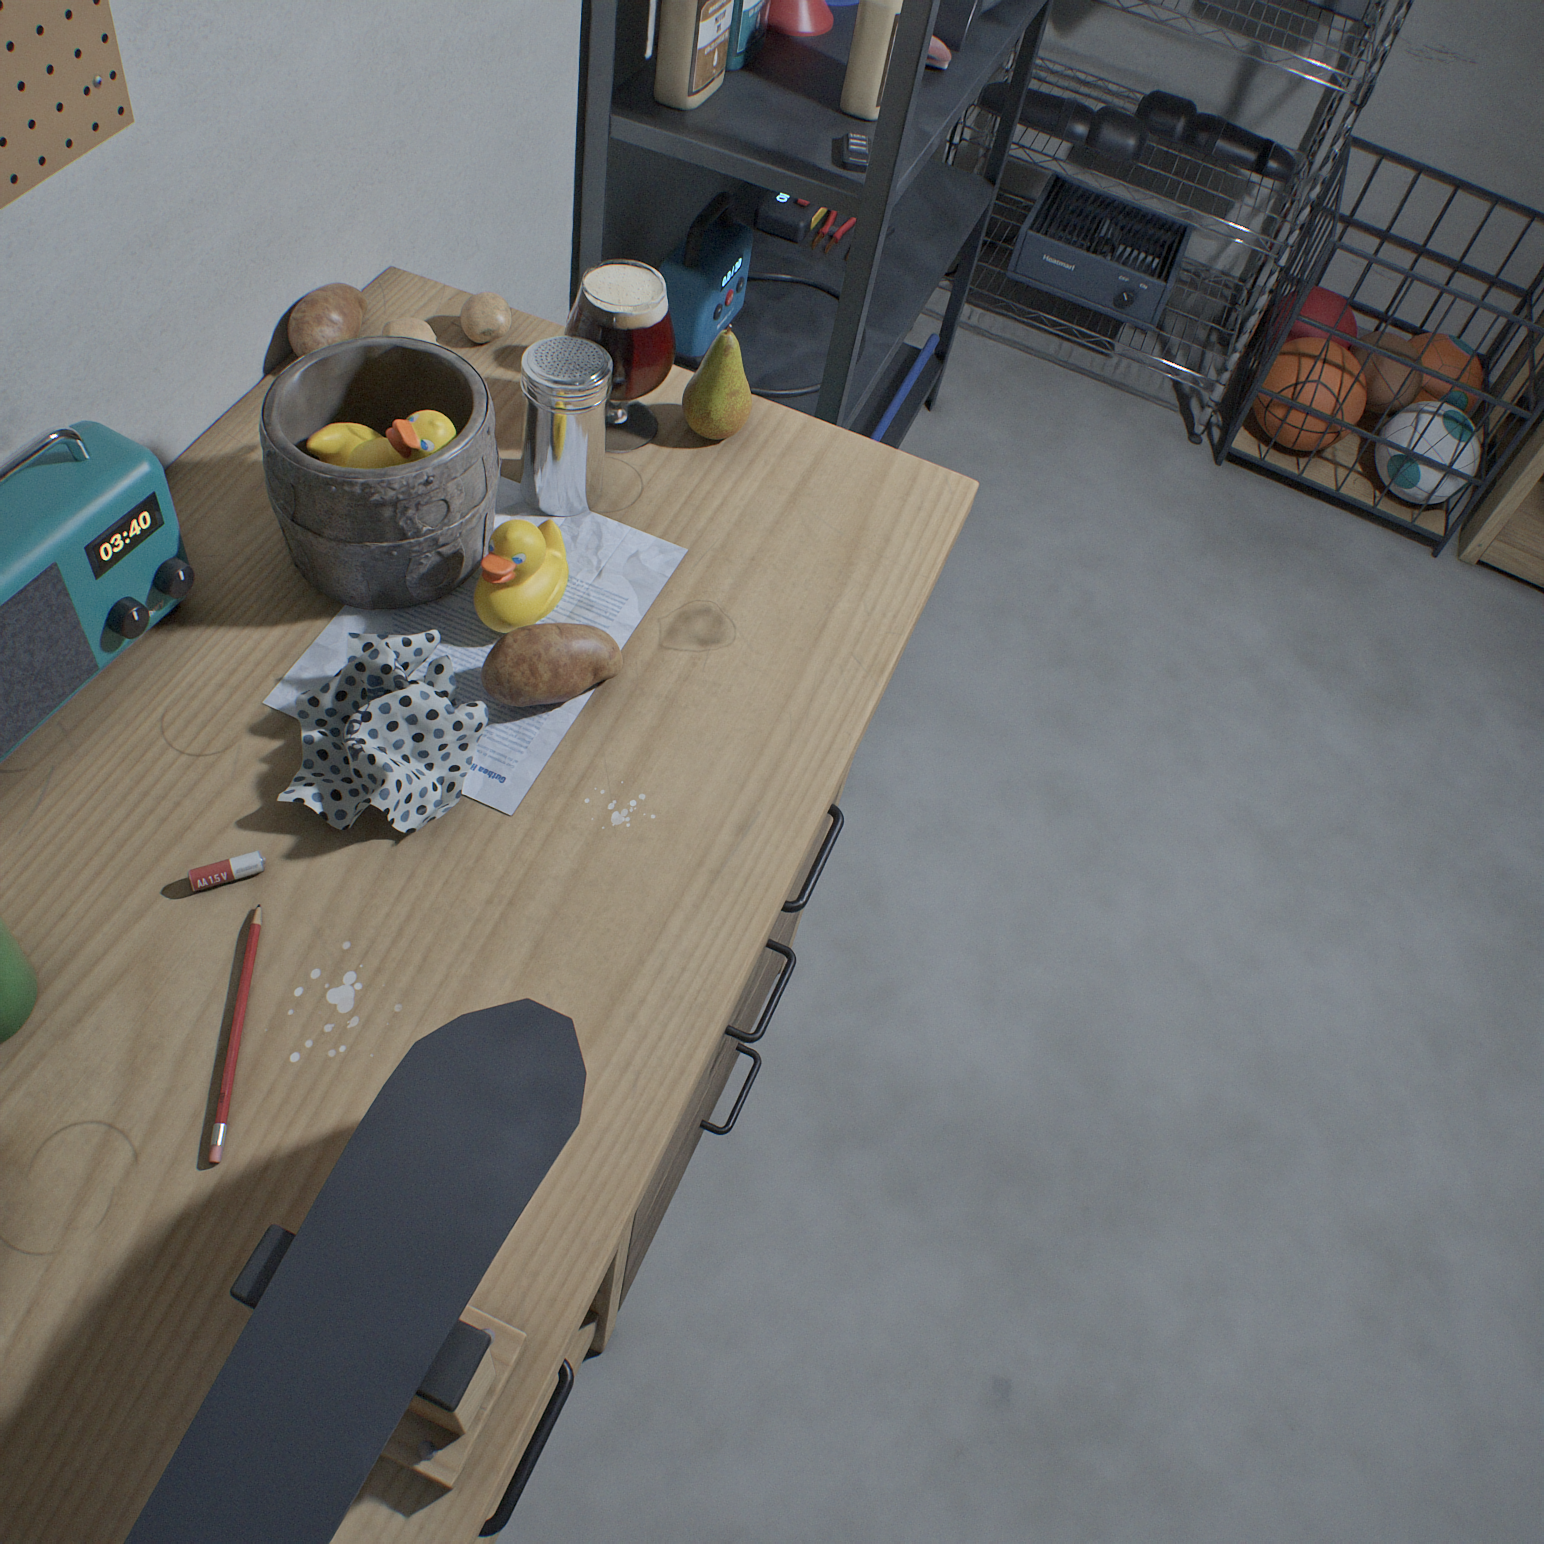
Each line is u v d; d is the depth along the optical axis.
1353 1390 1.626
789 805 0.940
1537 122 2.390
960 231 2.134
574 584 1.032
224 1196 0.725
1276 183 2.705
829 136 1.515
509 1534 1.404
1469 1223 1.787
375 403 1.013
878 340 1.914
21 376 0.854
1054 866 2.048
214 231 0.983
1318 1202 1.777
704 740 0.963
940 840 2.046
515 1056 0.696
